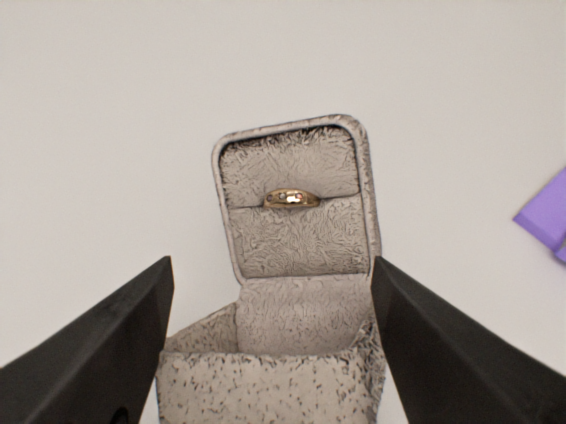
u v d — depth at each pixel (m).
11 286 0.224
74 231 0.241
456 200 0.261
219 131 0.282
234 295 0.225
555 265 0.242
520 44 0.338
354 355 0.081
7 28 0.325
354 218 0.124
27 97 0.291
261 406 0.083
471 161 0.277
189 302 0.223
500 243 0.247
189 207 0.252
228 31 0.334
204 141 0.277
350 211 0.124
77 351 0.064
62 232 0.241
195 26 0.335
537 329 0.223
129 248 0.237
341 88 0.307
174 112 0.289
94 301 0.221
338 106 0.298
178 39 0.327
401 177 0.269
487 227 0.252
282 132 0.125
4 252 0.233
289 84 0.307
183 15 0.341
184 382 0.089
